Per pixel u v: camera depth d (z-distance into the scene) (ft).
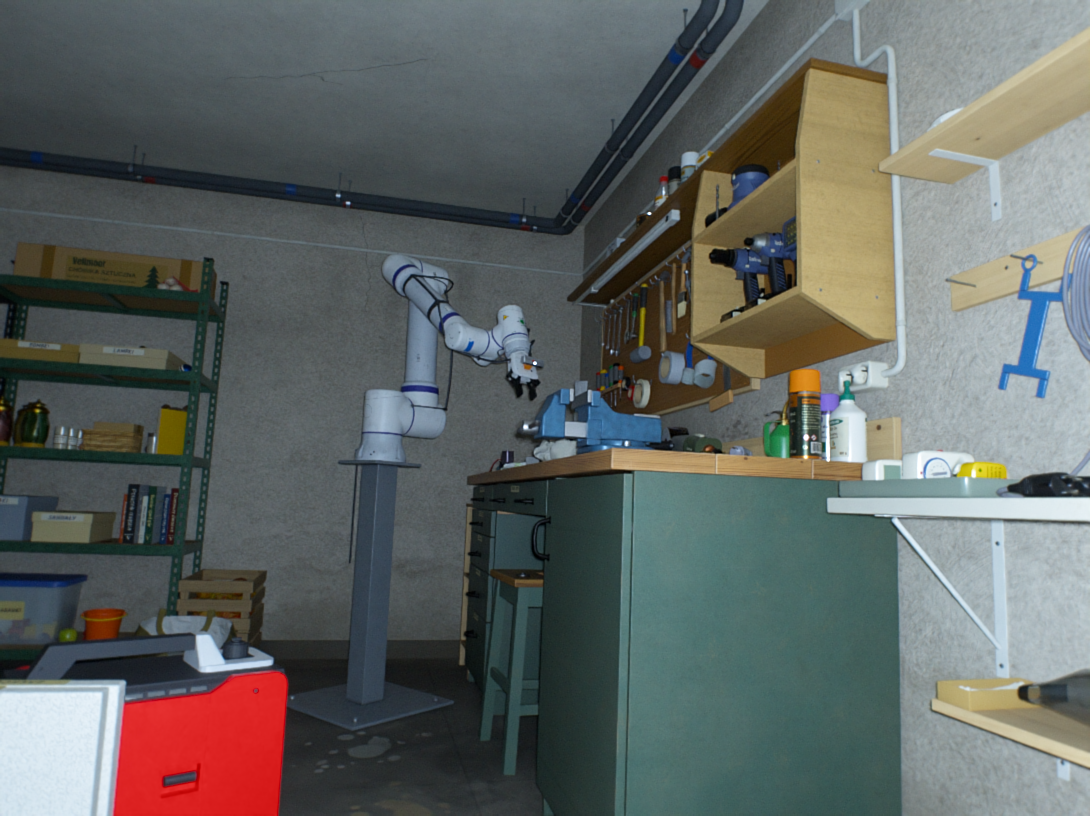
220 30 7.970
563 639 5.507
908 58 5.140
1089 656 3.551
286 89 9.118
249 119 9.890
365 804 6.017
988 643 4.144
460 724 8.306
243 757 4.885
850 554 4.771
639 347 9.190
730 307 6.713
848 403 5.086
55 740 3.647
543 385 12.735
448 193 12.084
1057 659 3.718
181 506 10.210
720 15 7.428
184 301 10.632
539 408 12.666
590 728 4.739
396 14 7.613
